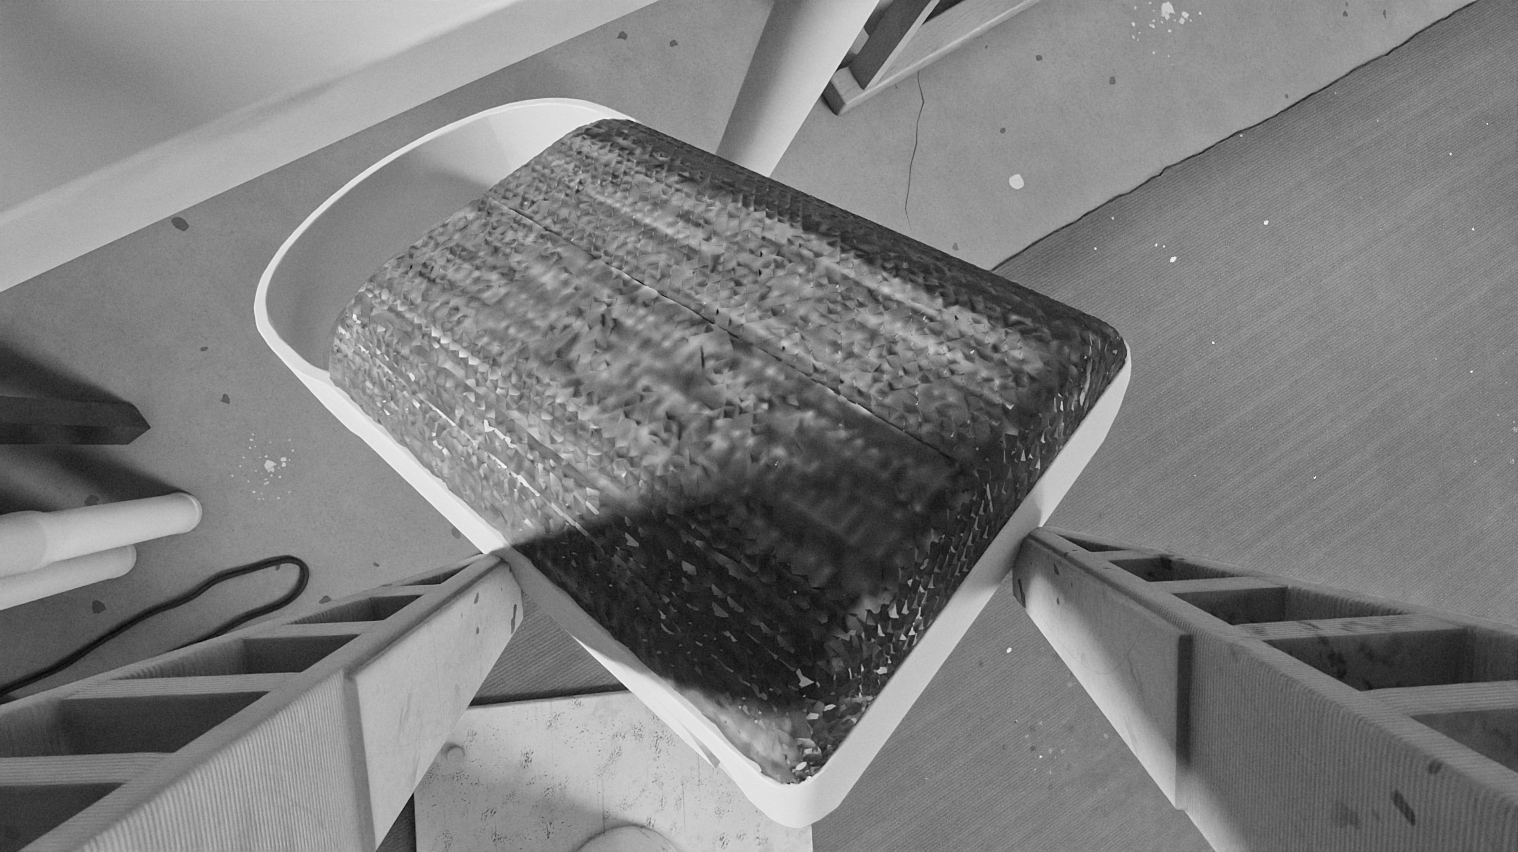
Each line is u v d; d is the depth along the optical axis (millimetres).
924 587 83
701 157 129
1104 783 1129
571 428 97
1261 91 1215
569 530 93
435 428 106
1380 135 1249
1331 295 1223
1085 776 1124
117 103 190
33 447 900
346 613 83
